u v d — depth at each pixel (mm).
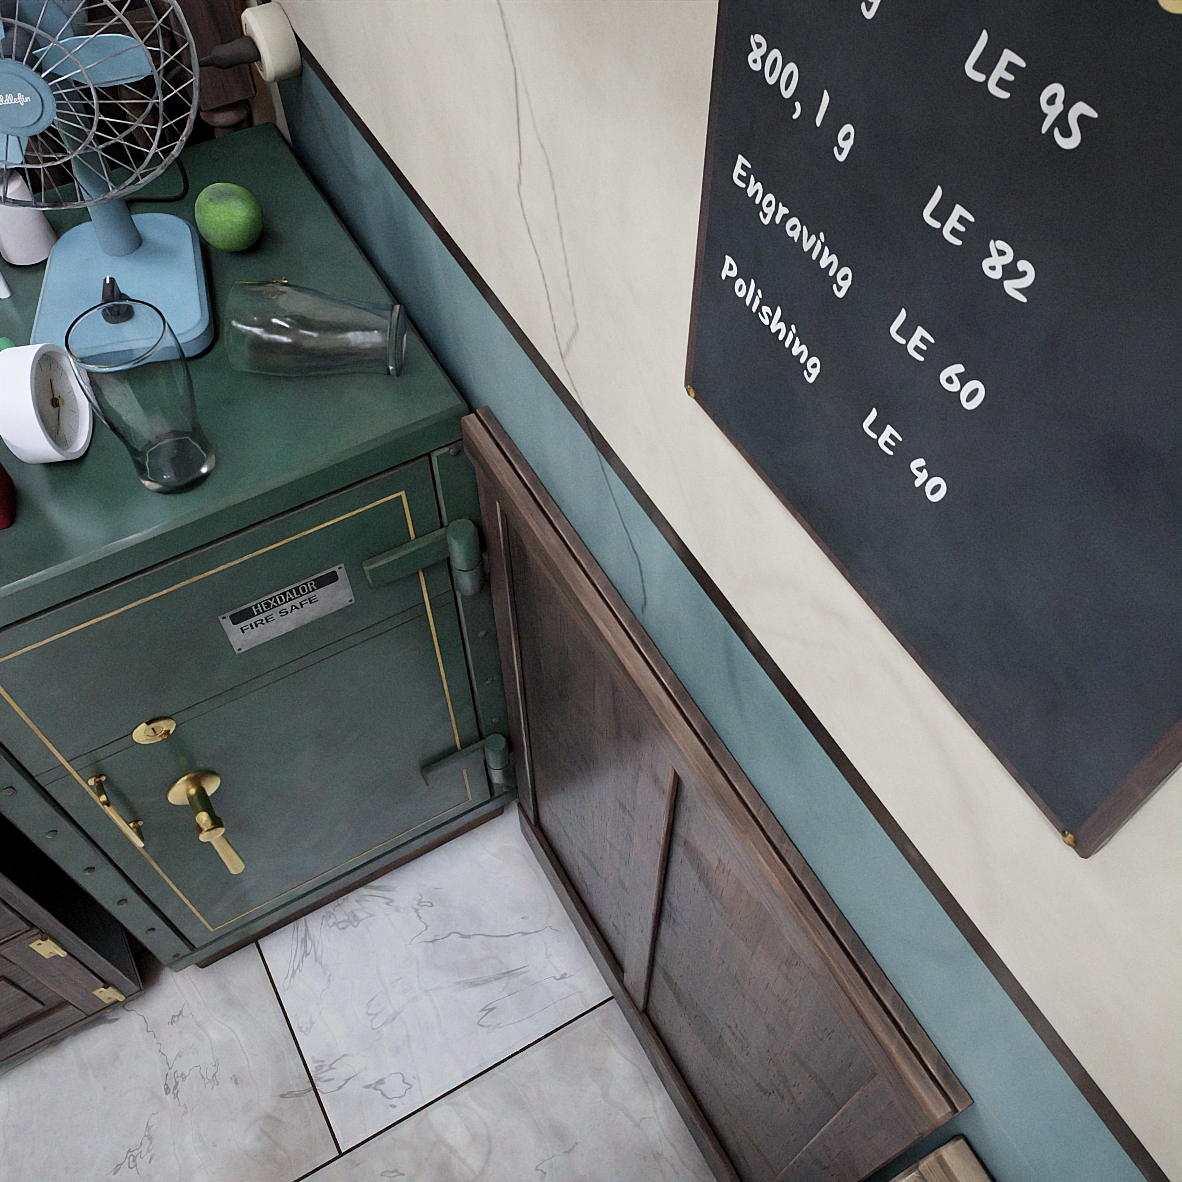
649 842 1113
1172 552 362
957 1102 716
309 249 1179
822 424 519
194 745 1236
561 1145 1594
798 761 743
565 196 700
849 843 724
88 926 1485
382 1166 1579
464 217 890
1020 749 486
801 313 496
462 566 1187
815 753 713
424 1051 1665
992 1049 662
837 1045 879
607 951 1636
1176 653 379
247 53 1125
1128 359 345
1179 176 304
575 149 659
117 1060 1659
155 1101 1628
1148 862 459
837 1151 971
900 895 687
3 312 1127
